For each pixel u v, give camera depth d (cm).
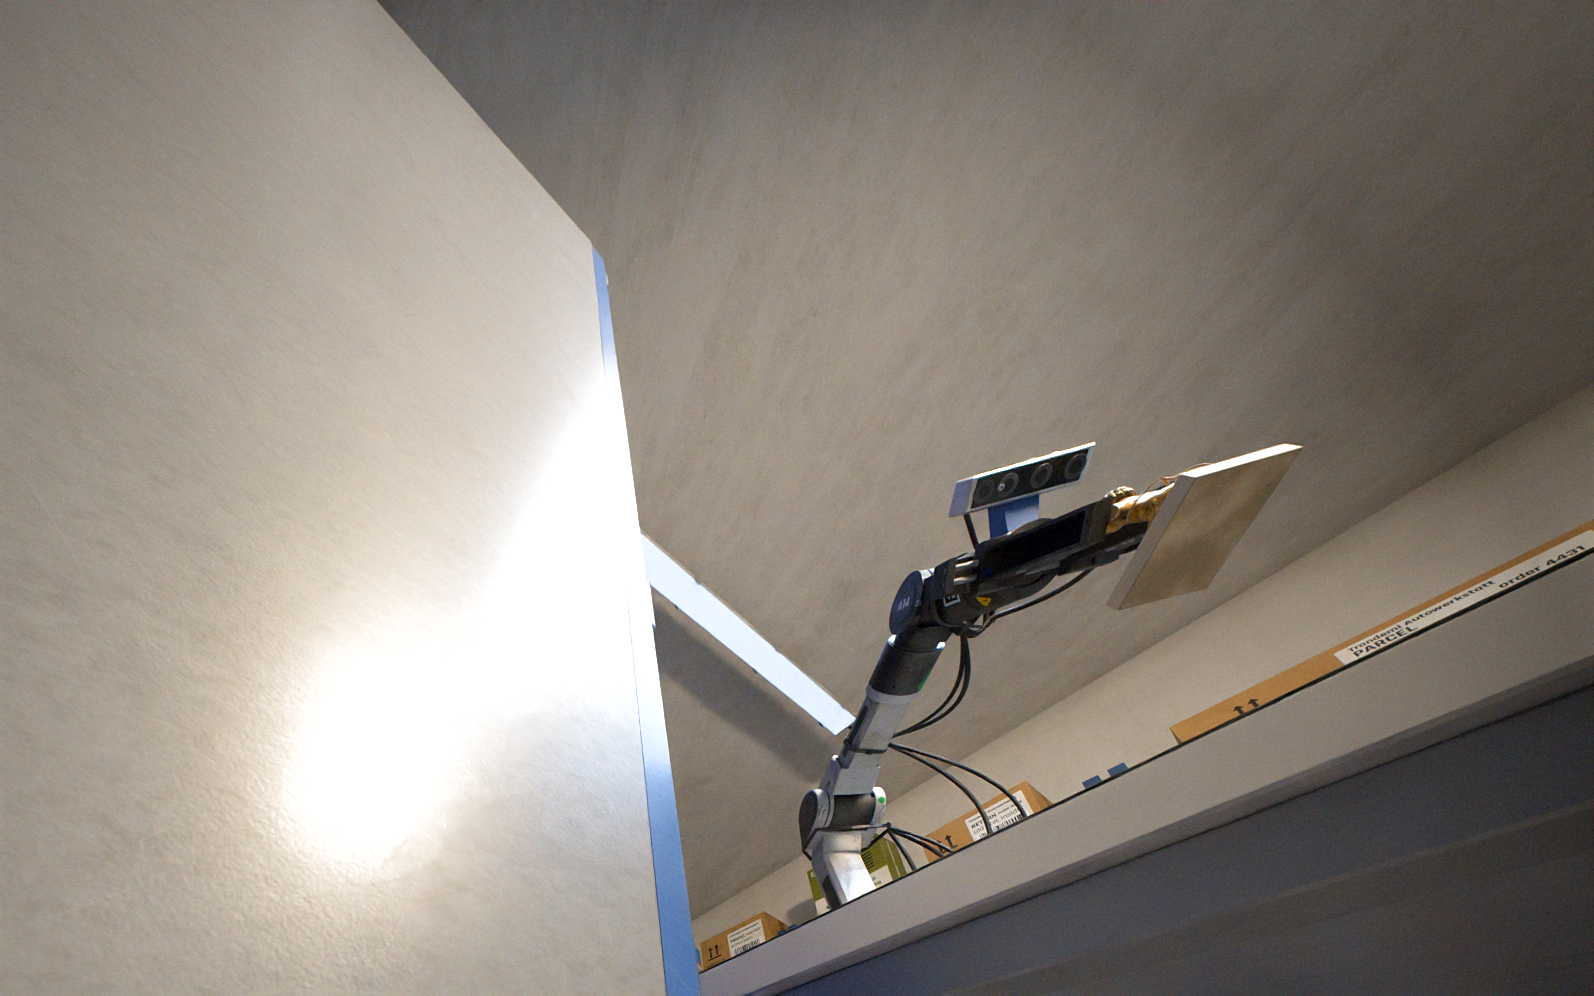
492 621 22.7
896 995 24.2
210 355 19.5
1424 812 14.0
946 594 45.1
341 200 31.3
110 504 14.8
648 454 151.3
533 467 31.3
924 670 59.3
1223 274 119.0
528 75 103.2
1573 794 12.5
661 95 104.3
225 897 12.3
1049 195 111.5
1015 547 42.9
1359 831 14.8
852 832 74.3
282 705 15.3
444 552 22.8
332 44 42.2
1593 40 94.9
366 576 19.4
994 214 113.9
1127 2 94.3
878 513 160.3
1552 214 110.3
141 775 12.4
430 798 16.9
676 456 151.4
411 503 22.9
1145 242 115.9
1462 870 14.3
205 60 28.8
